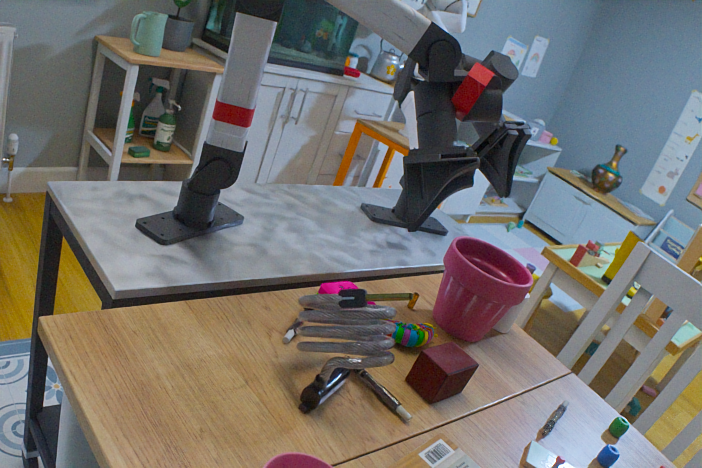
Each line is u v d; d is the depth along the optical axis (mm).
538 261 3425
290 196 1146
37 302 1087
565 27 3525
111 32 2304
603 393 2290
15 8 2070
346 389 692
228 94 796
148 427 575
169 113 2354
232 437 588
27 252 2182
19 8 2077
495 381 780
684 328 1864
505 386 775
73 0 2149
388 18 694
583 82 3822
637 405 2160
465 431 673
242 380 665
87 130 2464
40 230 2336
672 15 3111
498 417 711
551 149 3894
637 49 3395
